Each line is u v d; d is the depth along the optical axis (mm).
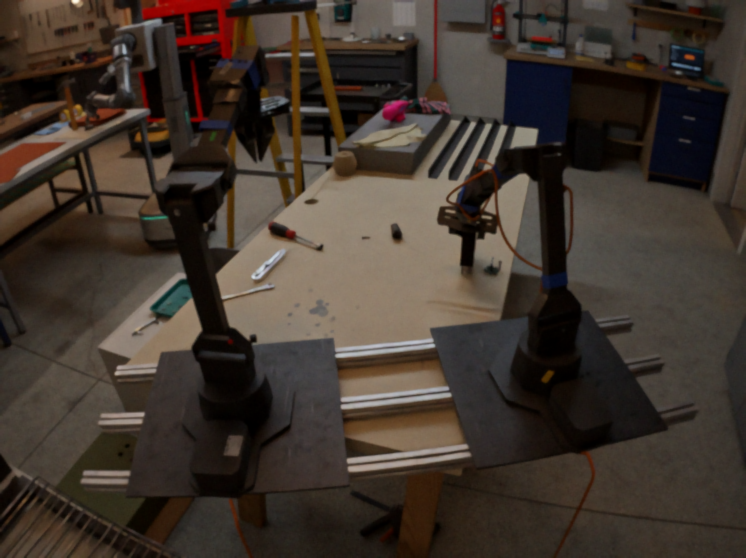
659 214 3389
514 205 1719
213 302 785
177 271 2940
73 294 2775
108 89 5257
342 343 1156
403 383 1045
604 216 3362
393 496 1681
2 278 2283
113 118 2959
